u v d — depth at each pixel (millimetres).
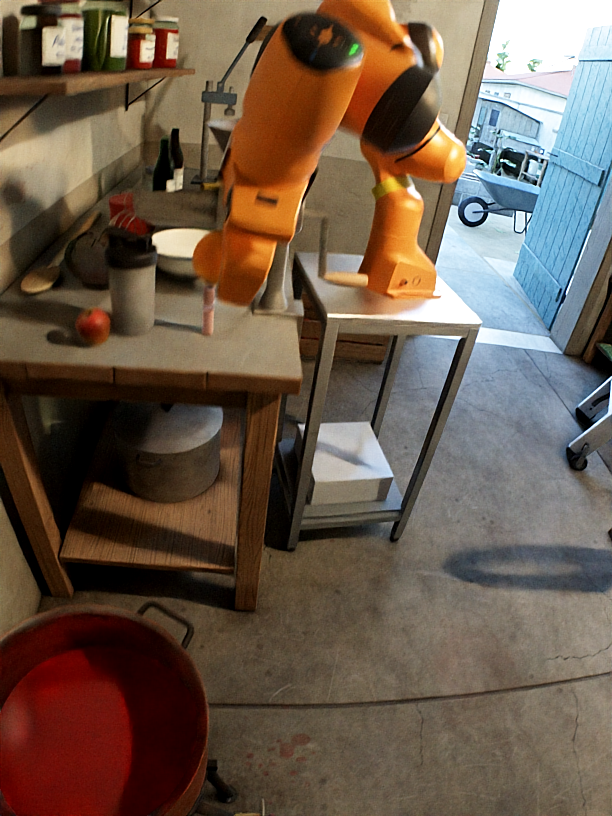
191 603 1351
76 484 1608
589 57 2661
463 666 1300
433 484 1877
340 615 1391
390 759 1076
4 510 1048
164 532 1288
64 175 1214
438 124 933
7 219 936
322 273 988
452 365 1233
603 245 2559
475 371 2603
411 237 1119
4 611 1029
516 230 5438
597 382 2756
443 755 1093
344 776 1033
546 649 1362
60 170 1180
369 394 2285
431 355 2663
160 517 1324
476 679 1270
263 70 351
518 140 8768
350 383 2333
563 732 1152
